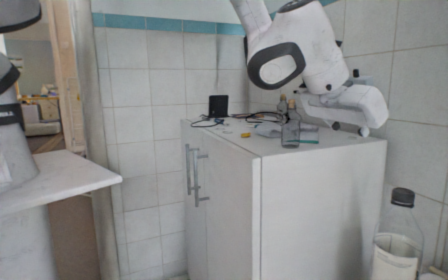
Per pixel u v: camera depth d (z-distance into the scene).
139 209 1.188
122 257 1.194
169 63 1.130
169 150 1.194
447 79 0.502
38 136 5.114
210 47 1.187
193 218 1.010
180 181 1.240
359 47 0.678
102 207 1.121
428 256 0.562
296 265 0.580
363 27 0.662
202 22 1.155
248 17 0.567
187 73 1.167
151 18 1.073
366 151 0.604
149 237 1.228
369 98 0.501
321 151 0.552
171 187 1.228
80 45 0.996
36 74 6.605
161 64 1.118
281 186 0.527
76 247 1.571
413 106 0.565
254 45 0.537
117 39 1.039
